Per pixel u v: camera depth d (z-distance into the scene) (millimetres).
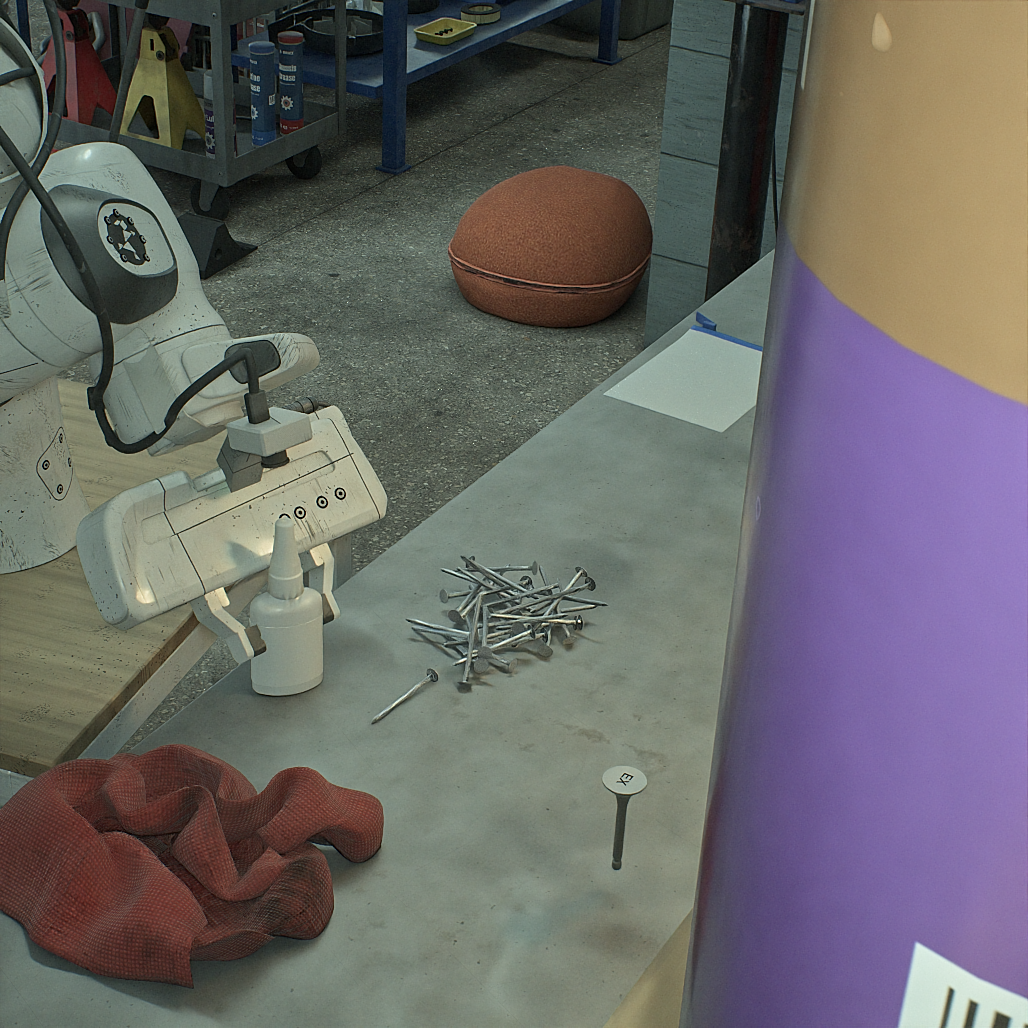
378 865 1033
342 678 1183
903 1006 120
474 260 3754
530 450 1452
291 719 1144
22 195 1033
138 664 1266
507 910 1007
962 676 107
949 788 111
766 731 126
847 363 109
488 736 1138
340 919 995
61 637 1289
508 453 3317
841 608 114
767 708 125
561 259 3687
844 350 109
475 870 1033
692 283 3582
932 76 97
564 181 3850
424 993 952
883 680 112
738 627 132
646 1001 241
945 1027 118
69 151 1115
